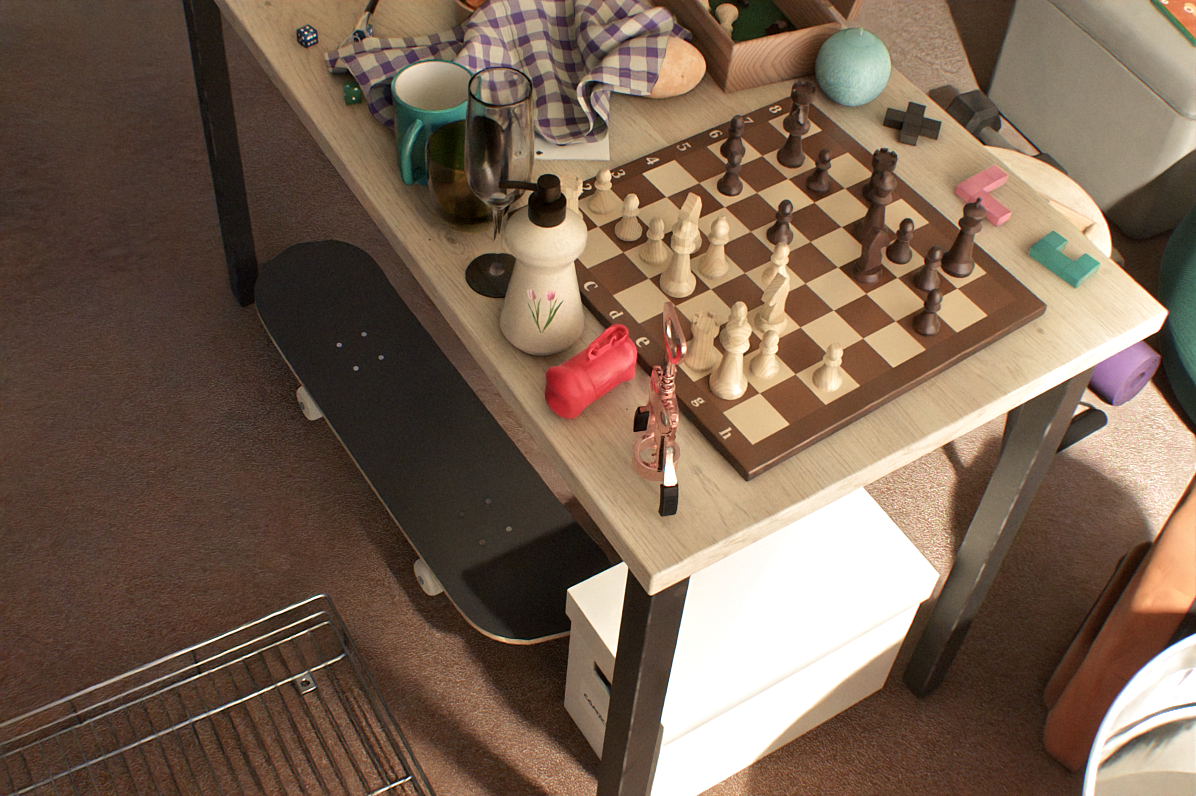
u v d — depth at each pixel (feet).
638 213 4.332
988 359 4.203
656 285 4.262
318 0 5.190
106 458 6.832
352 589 6.443
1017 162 6.304
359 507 6.737
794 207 4.522
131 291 7.558
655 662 4.293
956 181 4.721
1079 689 5.676
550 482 6.895
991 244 4.530
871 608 5.446
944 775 5.990
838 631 5.372
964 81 9.178
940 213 4.547
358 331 7.065
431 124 4.341
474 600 6.064
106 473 6.774
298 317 7.073
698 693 5.171
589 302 4.209
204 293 7.577
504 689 6.160
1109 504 6.986
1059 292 4.407
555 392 3.882
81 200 8.002
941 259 4.376
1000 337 4.244
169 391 7.126
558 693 6.162
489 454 6.606
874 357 4.123
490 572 6.190
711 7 5.242
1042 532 6.853
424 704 6.090
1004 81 8.768
